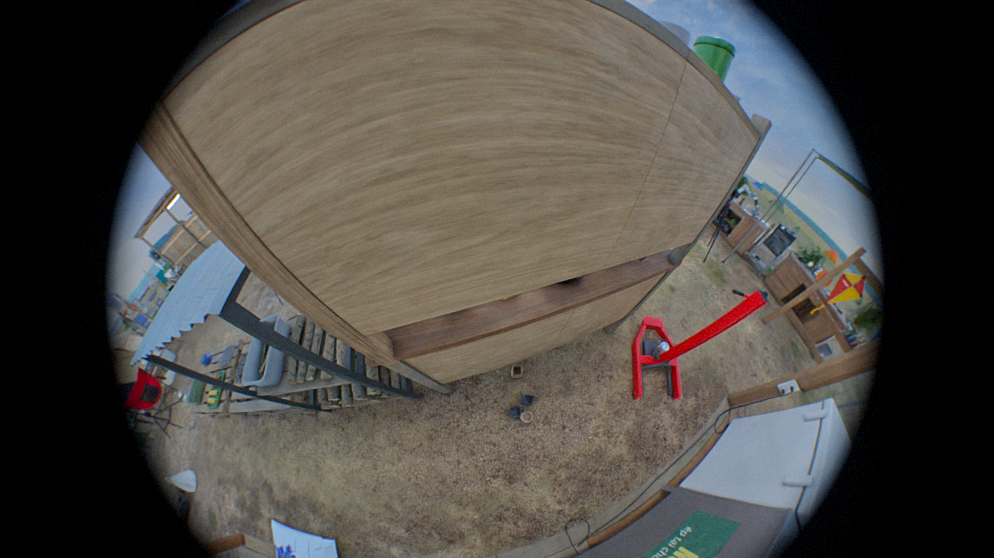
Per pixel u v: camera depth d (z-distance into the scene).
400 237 0.236
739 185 2.583
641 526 0.446
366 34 0.055
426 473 0.862
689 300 1.547
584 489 0.768
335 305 0.282
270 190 0.111
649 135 0.191
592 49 0.096
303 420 0.941
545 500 0.754
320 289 0.243
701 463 0.636
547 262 0.384
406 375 0.668
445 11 0.057
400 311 0.359
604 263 0.464
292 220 0.149
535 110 0.153
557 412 1.096
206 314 0.118
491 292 0.406
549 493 0.780
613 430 0.978
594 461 0.873
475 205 0.237
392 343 0.537
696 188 0.315
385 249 0.241
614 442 0.928
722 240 2.325
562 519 0.661
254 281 1.905
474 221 0.257
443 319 0.586
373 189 0.173
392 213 0.205
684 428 0.869
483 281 0.369
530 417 1.020
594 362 1.279
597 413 1.063
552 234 0.323
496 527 0.656
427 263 0.289
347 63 0.068
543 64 0.111
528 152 0.195
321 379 0.575
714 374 1.055
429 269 0.300
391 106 0.114
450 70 0.103
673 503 0.466
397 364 0.557
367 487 0.747
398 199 0.194
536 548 0.551
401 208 0.205
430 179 0.190
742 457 0.398
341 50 0.057
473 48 0.090
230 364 0.843
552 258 0.378
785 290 1.222
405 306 0.352
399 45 0.072
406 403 1.134
